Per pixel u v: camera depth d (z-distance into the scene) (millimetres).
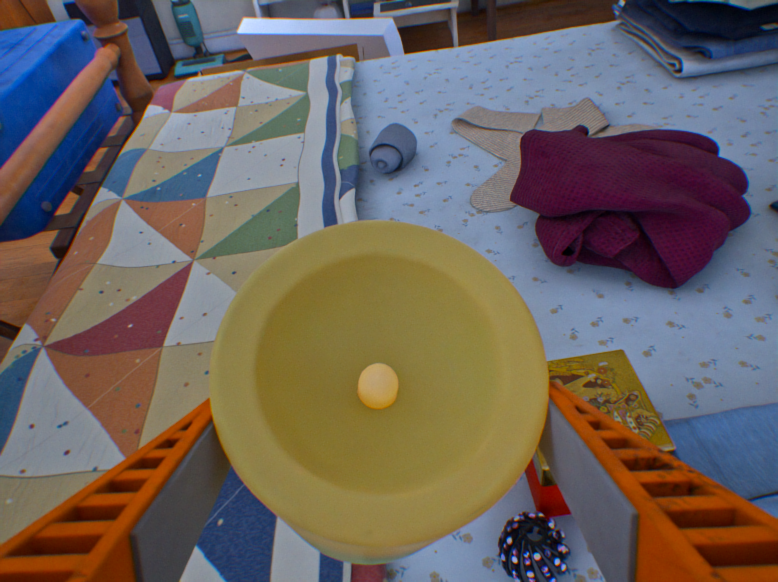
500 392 133
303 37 1975
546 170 711
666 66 1045
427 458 134
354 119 1004
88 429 595
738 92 951
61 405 620
